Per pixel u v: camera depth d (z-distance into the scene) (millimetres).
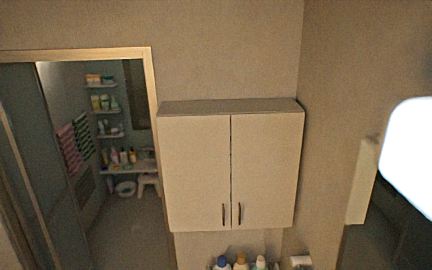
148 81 1215
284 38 1163
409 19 533
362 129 713
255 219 1296
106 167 3224
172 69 1201
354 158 758
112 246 2654
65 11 1094
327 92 921
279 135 1123
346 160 805
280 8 1115
